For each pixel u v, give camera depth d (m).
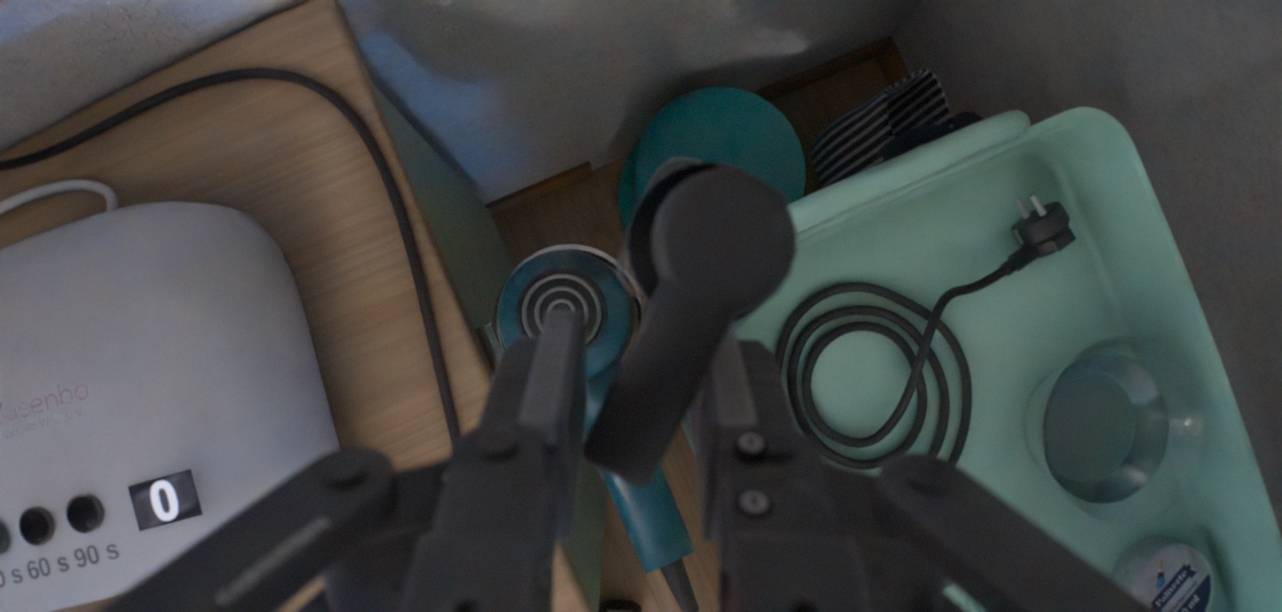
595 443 0.114
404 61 0.593
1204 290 0.750
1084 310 0.496
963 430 0.481
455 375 0.436
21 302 0.330
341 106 0.433
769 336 0.484
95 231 0.345
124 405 0.329
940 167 0.402
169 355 0.337
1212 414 0.443
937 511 0.086
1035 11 0.829
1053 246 0.466
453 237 0.613
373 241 0.437
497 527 0.082
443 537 0.074
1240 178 0.648
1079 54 0.791
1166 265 0.435
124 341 0.330
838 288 0.480
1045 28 0.825
